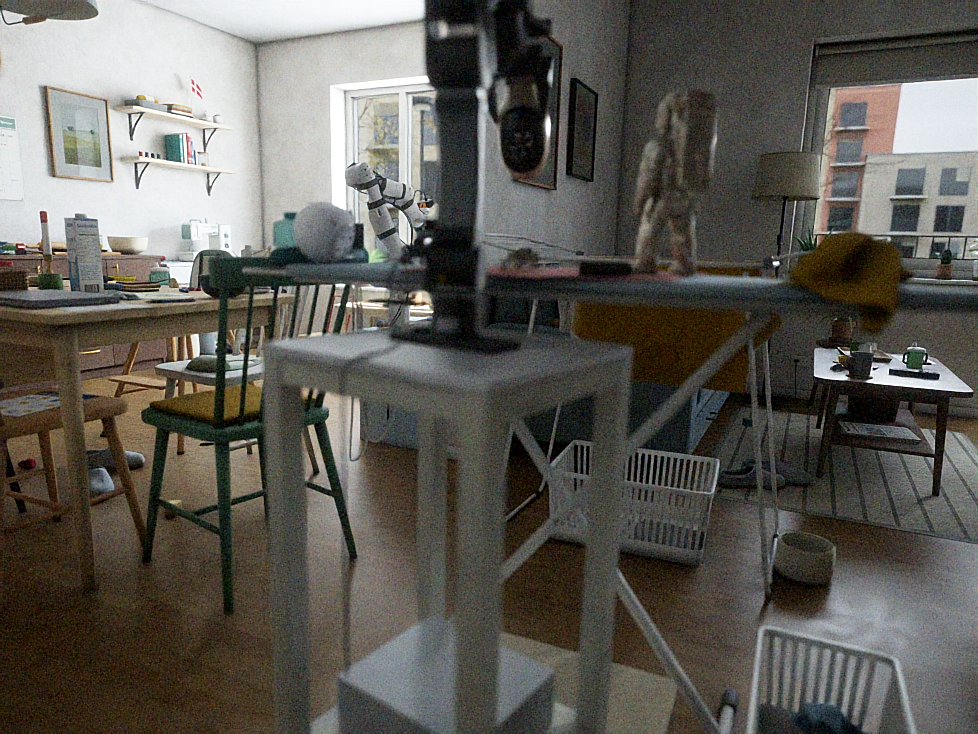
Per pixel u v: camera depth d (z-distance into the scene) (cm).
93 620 162.9
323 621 165.2
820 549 198.6
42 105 429.5
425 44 86.5
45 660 147.2
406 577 188.1
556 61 331.8
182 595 175.4
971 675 150.7
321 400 191.0
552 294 102.8
